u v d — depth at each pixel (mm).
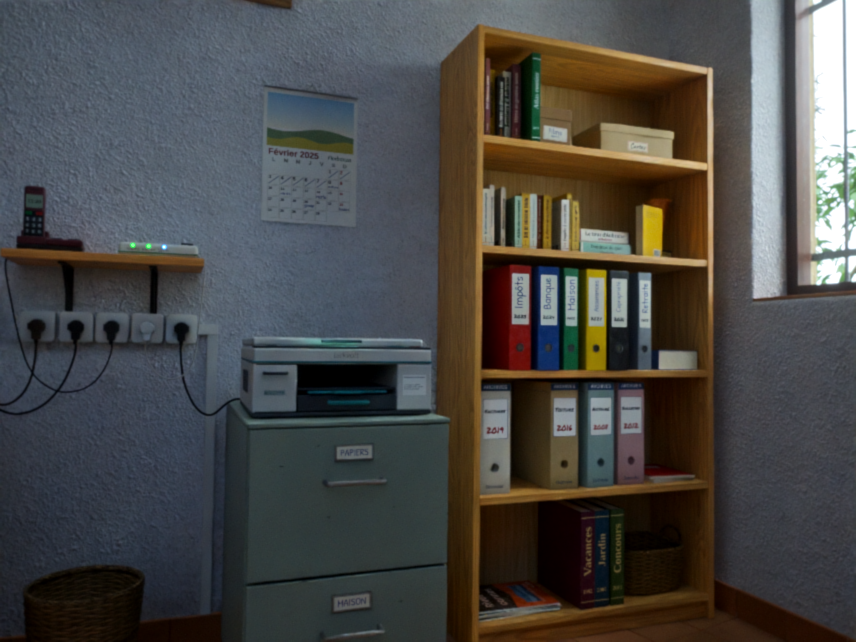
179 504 2001
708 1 2483
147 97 2006
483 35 2035
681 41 2612
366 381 1907
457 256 2133
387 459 1568
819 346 2021
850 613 1908
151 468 1978
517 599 2126
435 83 2325
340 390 1624
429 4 2327
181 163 2033
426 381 1683
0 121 1873
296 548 1490
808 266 2293
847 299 1942
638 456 2218
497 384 2053
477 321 1998
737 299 2320
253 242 2098
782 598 2120
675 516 2418
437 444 1612
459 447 2080
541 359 2066
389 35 2273
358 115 2227
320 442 1516
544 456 2141
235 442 1724
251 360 1583
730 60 2377
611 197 2530
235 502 1683
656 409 2527
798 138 2295
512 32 2071
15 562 1852
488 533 2315
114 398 1950
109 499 1937
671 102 2493
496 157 2196
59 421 1899
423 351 1684
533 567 2370
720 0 2428
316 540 1506
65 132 1927
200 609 1996
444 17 2345
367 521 1547
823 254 2301
